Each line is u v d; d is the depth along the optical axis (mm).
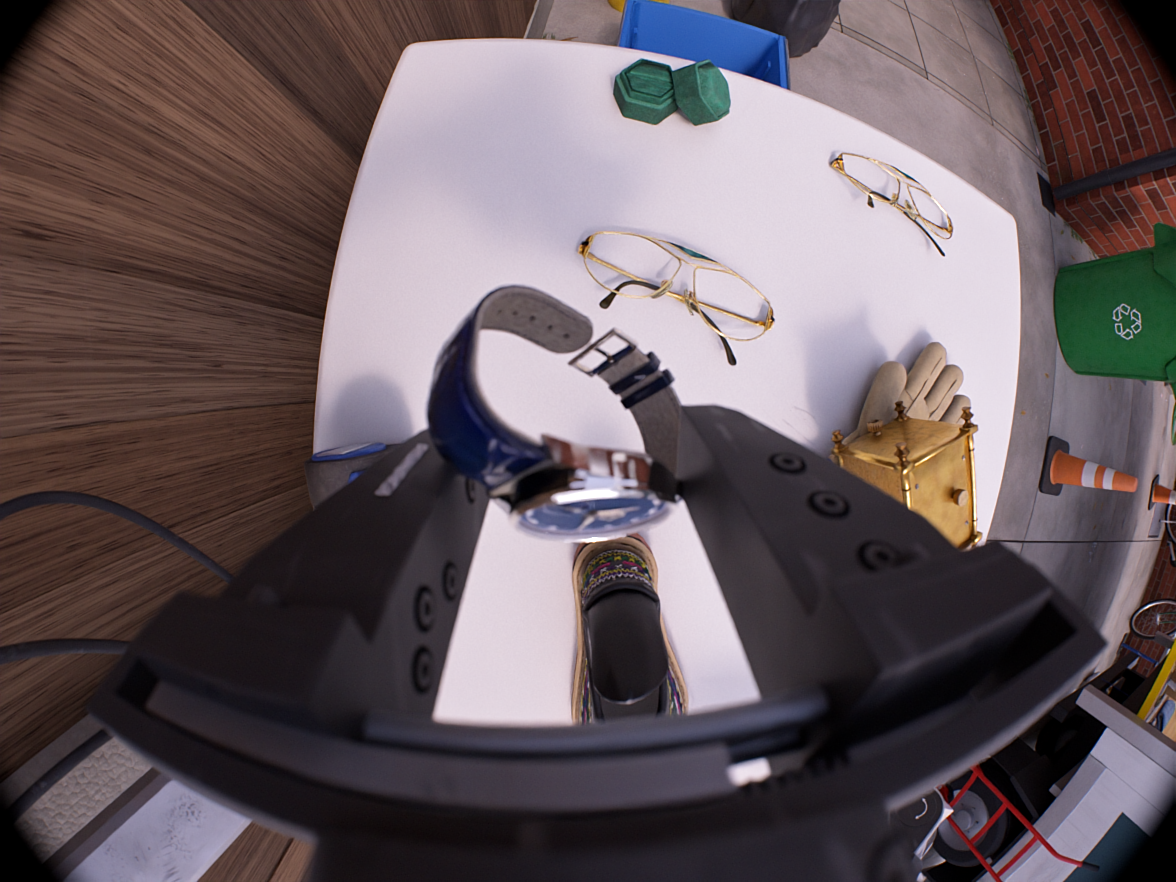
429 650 58
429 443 93
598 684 168
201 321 211
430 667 56
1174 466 1162
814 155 253
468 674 304
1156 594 1182
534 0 700
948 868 924
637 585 215
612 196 258
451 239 260
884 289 268
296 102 226
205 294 208
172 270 172
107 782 74
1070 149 706
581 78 243
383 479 78
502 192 256
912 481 185
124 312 140
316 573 52
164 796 73
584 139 251
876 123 904
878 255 264
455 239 260
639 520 109
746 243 264
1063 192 809
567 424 278
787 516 60
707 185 257
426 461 85
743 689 312
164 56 88
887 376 256
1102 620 1284
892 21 819
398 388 273
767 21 728
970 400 282
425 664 55
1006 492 1085
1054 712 866
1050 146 818
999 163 904
